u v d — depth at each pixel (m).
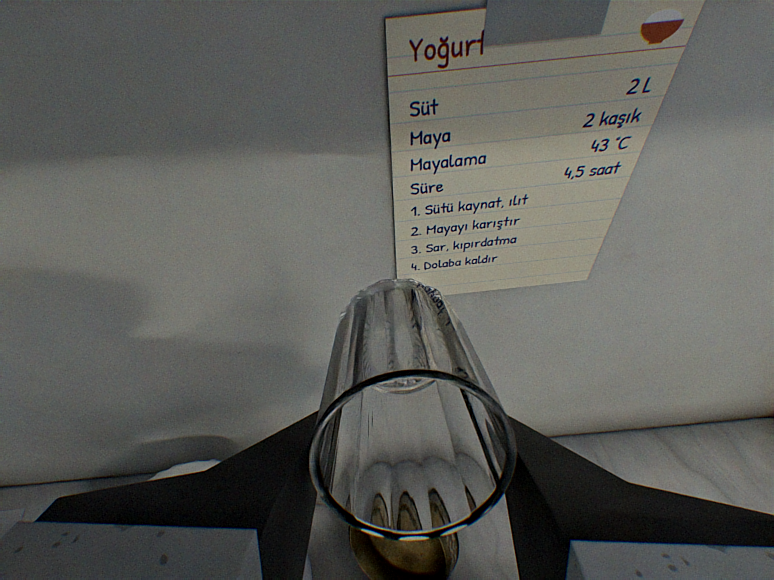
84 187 0.200
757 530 0.075
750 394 0.427
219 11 0.154
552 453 0.105
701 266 0.278
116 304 0.258
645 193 0.231
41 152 0.186
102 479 0.437
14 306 0.253
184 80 0.170
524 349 0.332
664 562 0.067
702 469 0.439
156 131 0.184
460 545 0.402
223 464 0.099
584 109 0.191
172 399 0.342
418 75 0.175
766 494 0.426
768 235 0.262
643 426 0.463
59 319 0.264
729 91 0.192
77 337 0.278
